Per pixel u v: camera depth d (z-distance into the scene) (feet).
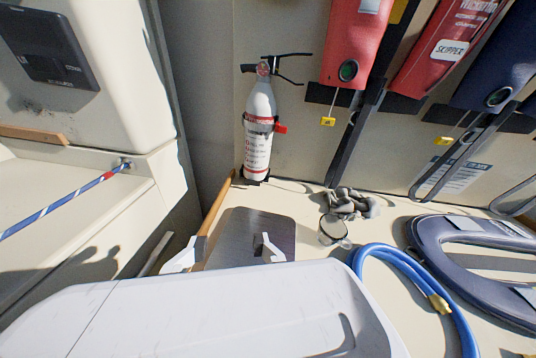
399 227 1.400
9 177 1.010
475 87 0.932
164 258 1.525
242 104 1.343
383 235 1.296
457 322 0.828
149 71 1.023
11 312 0.588
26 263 0.654
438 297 0.885
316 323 0.277
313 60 1.128
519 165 1.501
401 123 1.345
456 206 1.822
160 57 1.127
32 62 0.733
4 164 1.097
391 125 1.361
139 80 0.962
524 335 0.853
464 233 1.294
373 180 1.726
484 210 1.842
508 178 1.594
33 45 0.714
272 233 1.094
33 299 0.642
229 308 0.275
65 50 0.717
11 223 0.777
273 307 0.286
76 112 0.941
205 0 1.166
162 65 1.155
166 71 1.177
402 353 0.231
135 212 1.089
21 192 0.931
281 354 0.233
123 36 0.830
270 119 1.144
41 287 0.661
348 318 0.285
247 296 0.298
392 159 1.556
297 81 1.213
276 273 0.353
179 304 0.270
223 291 0.300
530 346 0.816
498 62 0.843
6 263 0.644
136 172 1.199
